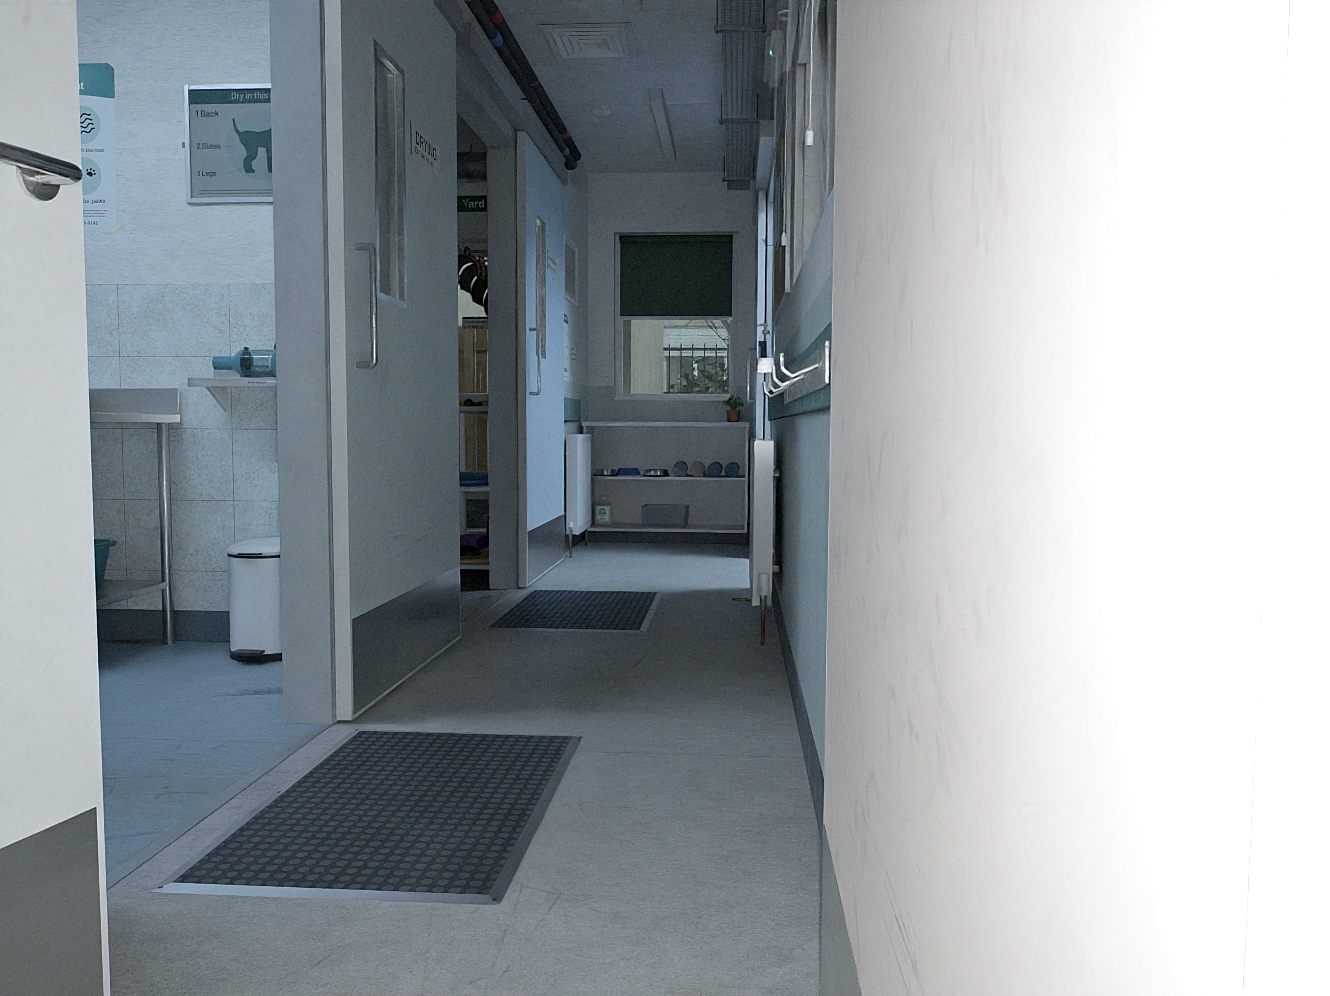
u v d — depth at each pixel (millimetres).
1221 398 236
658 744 2394
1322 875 216
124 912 1551
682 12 4141
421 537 3081
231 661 3205
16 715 1098
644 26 4293
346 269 2467
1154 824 271
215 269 3407
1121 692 295
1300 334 208
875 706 805
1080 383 333
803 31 2025
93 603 1194
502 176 4539
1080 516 332
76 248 1158
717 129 5773
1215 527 238
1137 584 284
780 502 3753
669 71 4835
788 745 2393
